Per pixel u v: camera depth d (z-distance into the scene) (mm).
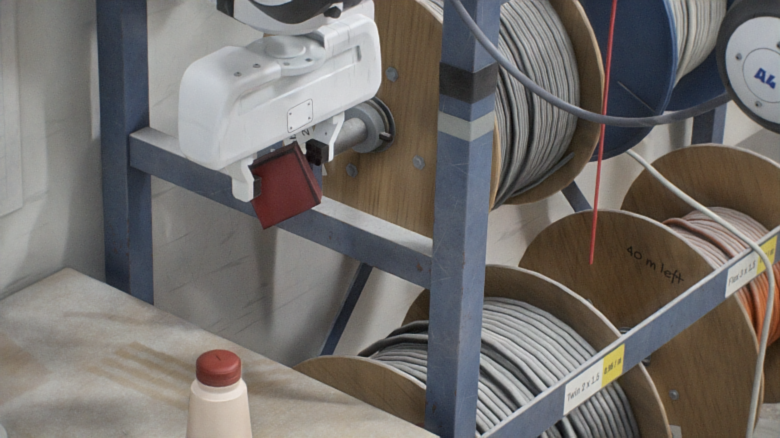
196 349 2069
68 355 2053
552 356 2409
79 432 1939
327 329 2626
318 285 2581
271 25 1641
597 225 2677
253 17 1644
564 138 2162
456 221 1888
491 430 2052
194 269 2380
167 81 2244
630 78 2281
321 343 2626
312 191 1733
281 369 2042
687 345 2655
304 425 1959
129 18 2076
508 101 2062
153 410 1974
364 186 2142
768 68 1274
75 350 2061
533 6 2120
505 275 2494
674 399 2697
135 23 2085
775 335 2822
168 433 1942
